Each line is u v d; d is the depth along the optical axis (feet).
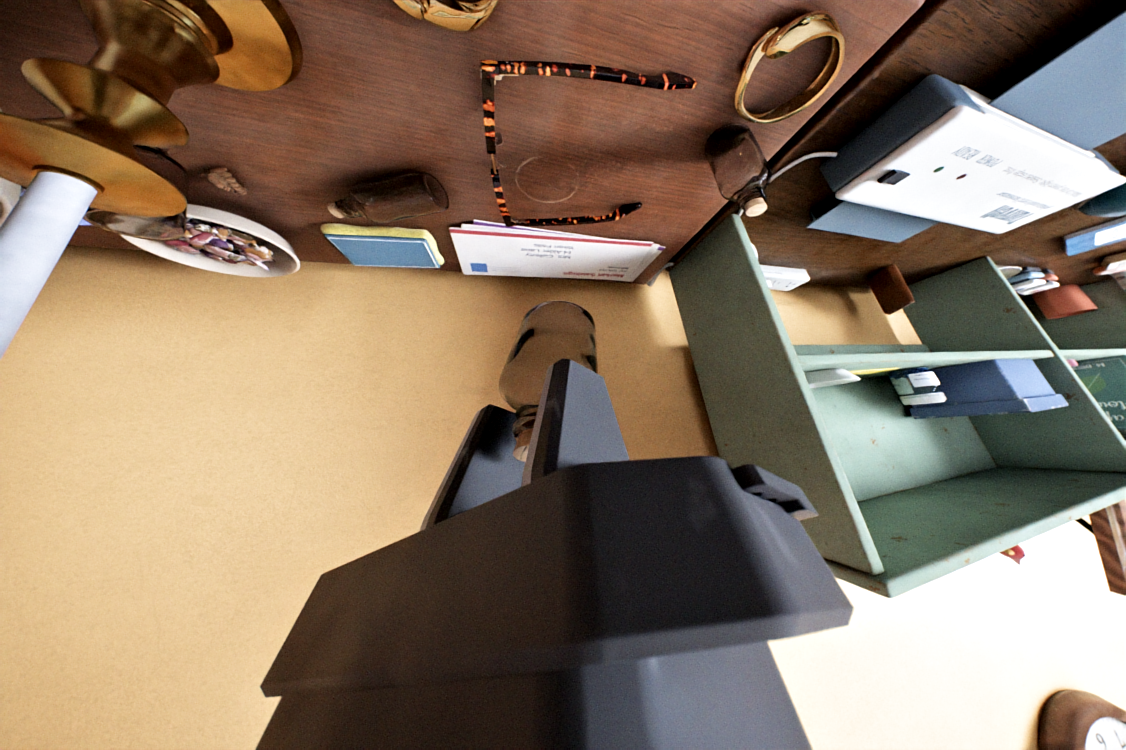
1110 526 1.531
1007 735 1.513
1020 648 1.731
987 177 1.079
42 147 0.350
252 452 1.086
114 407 1.027
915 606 1.636
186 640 0.888
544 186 1.023
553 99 0.761
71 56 0.599
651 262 1.564
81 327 1.079
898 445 1.892
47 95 0.392
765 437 1.260
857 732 1.319
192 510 0.990
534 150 0.891
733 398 1.419
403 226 1.141
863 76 0.894
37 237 0.344
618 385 1.615
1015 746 1.503
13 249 0.331
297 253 1.231
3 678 0.781
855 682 1.395
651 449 1.533
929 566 0.947
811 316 2.319
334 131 0.785
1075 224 1.822
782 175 1.222
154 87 0.454
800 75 0.763
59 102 0.393
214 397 1.113
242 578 0.965
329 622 0.202
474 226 1.155
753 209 0.822
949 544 1.065
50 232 0.352
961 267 2.230
